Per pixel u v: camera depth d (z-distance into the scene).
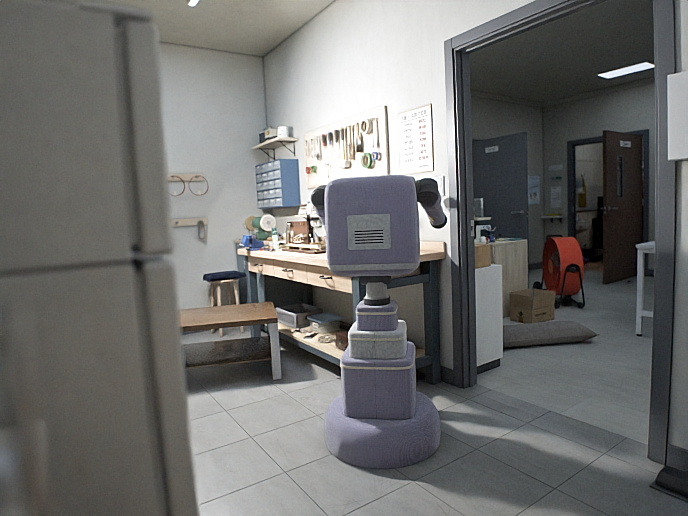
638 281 3.568
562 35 4.454
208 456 2.118
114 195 0.652
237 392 2.895
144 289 0.689
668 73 1.688
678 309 1.751
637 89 6.281
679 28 1.647
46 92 0.596
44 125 0.598
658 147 1.747
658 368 1.821
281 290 4.203
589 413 2.344
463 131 2.648
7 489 0.262
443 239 2.806
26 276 0.596
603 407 2.401
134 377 0.680
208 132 4.453
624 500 1.630
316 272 2.874
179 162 4.313
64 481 0.632
